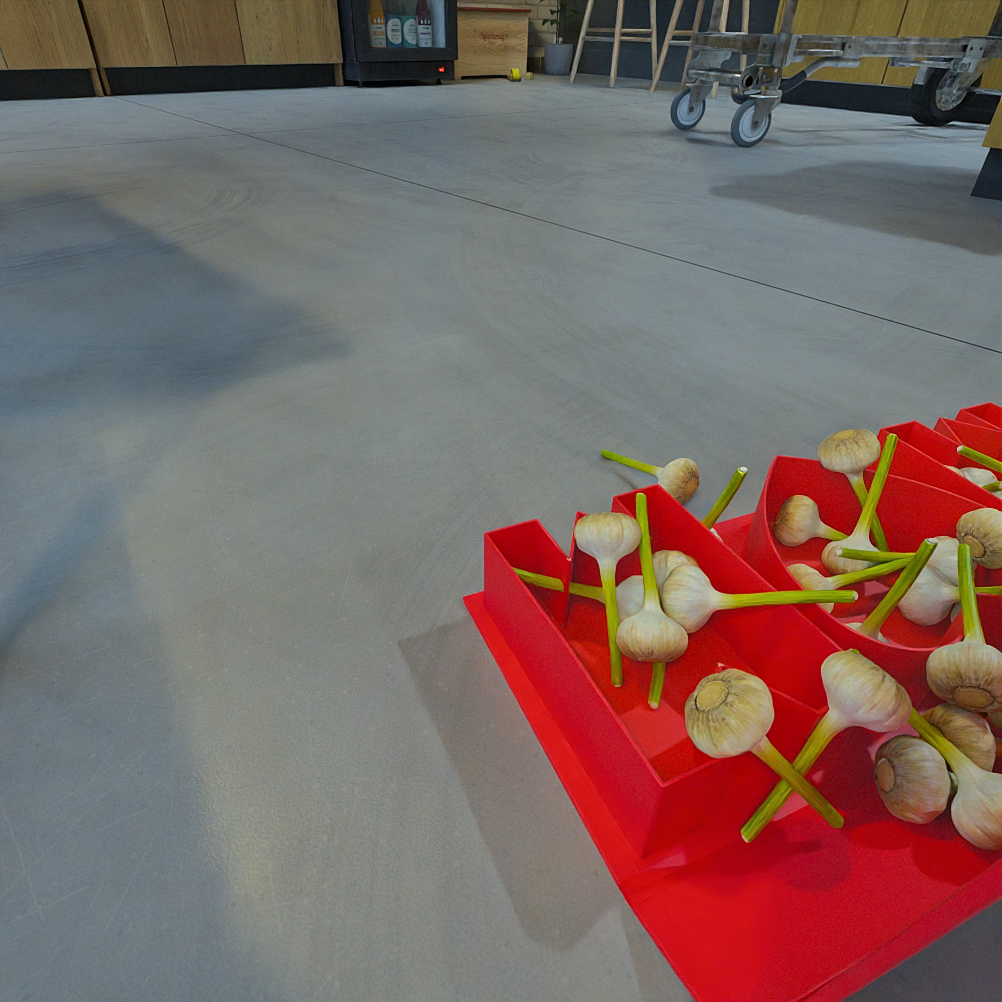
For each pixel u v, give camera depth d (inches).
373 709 13.64
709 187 58.08
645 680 14.07
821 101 119.29
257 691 13.94
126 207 47.66
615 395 25.34
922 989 9.87
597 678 14.09
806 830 11.47
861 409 24.85
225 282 34.93
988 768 11.40
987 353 29.44
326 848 11.35
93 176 56.17
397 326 30.50
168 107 97.08
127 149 67.32
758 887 10.55
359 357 27.65
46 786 12.14
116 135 74.59
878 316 32.93
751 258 40.65
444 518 18.89
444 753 12.86
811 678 12.81
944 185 61.20
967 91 93.58
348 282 35.36
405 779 12.40
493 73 156.90
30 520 18.41
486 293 34.43
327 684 14.12
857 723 10.65
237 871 11.01
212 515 18.77
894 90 110.55
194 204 48.84
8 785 12.14
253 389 25.09
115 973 9.81
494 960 10.05
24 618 15.46
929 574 15.05
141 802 11.93
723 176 62.44
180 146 69.51
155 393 24.66
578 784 12.23
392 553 17.61
